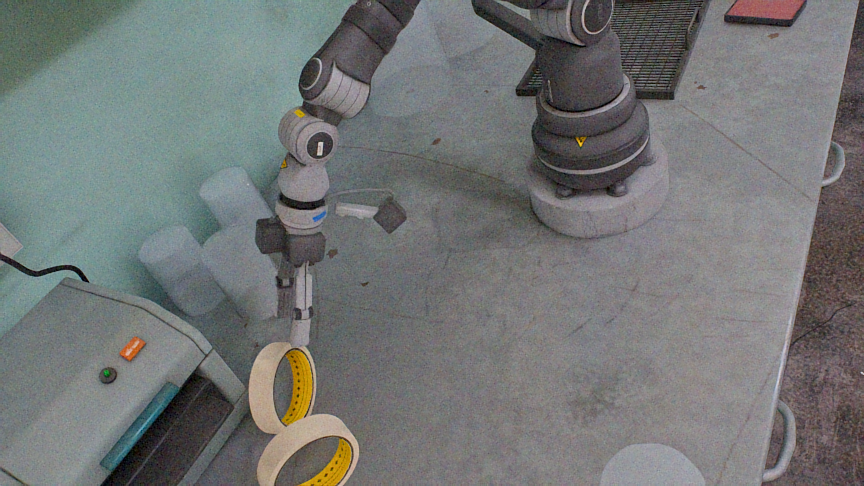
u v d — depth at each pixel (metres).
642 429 0.599
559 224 0.792
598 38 0.673
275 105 1.070
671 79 0.968
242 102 1.011
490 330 0.728
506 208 0.866
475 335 0.729
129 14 0.836
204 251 0.992
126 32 0.836
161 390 0.627
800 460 1.303
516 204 0.866
